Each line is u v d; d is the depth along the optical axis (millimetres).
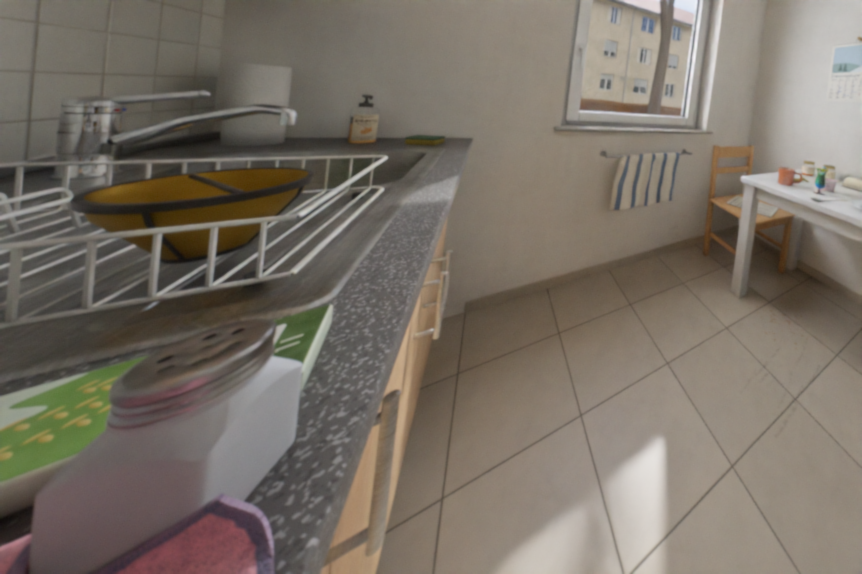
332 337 222
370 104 859
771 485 705
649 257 1677
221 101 764
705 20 1914
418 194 514
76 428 142
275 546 123
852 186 1397
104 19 528
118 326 212
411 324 515
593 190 1437
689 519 633
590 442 757
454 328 1067
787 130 1896
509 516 612
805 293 1486
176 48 652
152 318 227
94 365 186
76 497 105
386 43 943
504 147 1180
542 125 1262
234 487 129
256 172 342
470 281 1151
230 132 692
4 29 423
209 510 116
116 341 200
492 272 1196
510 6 1146
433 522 593
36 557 103
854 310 1390
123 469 108
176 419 117
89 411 149
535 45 1215
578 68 1429
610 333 1113
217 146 683
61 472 106
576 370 950
